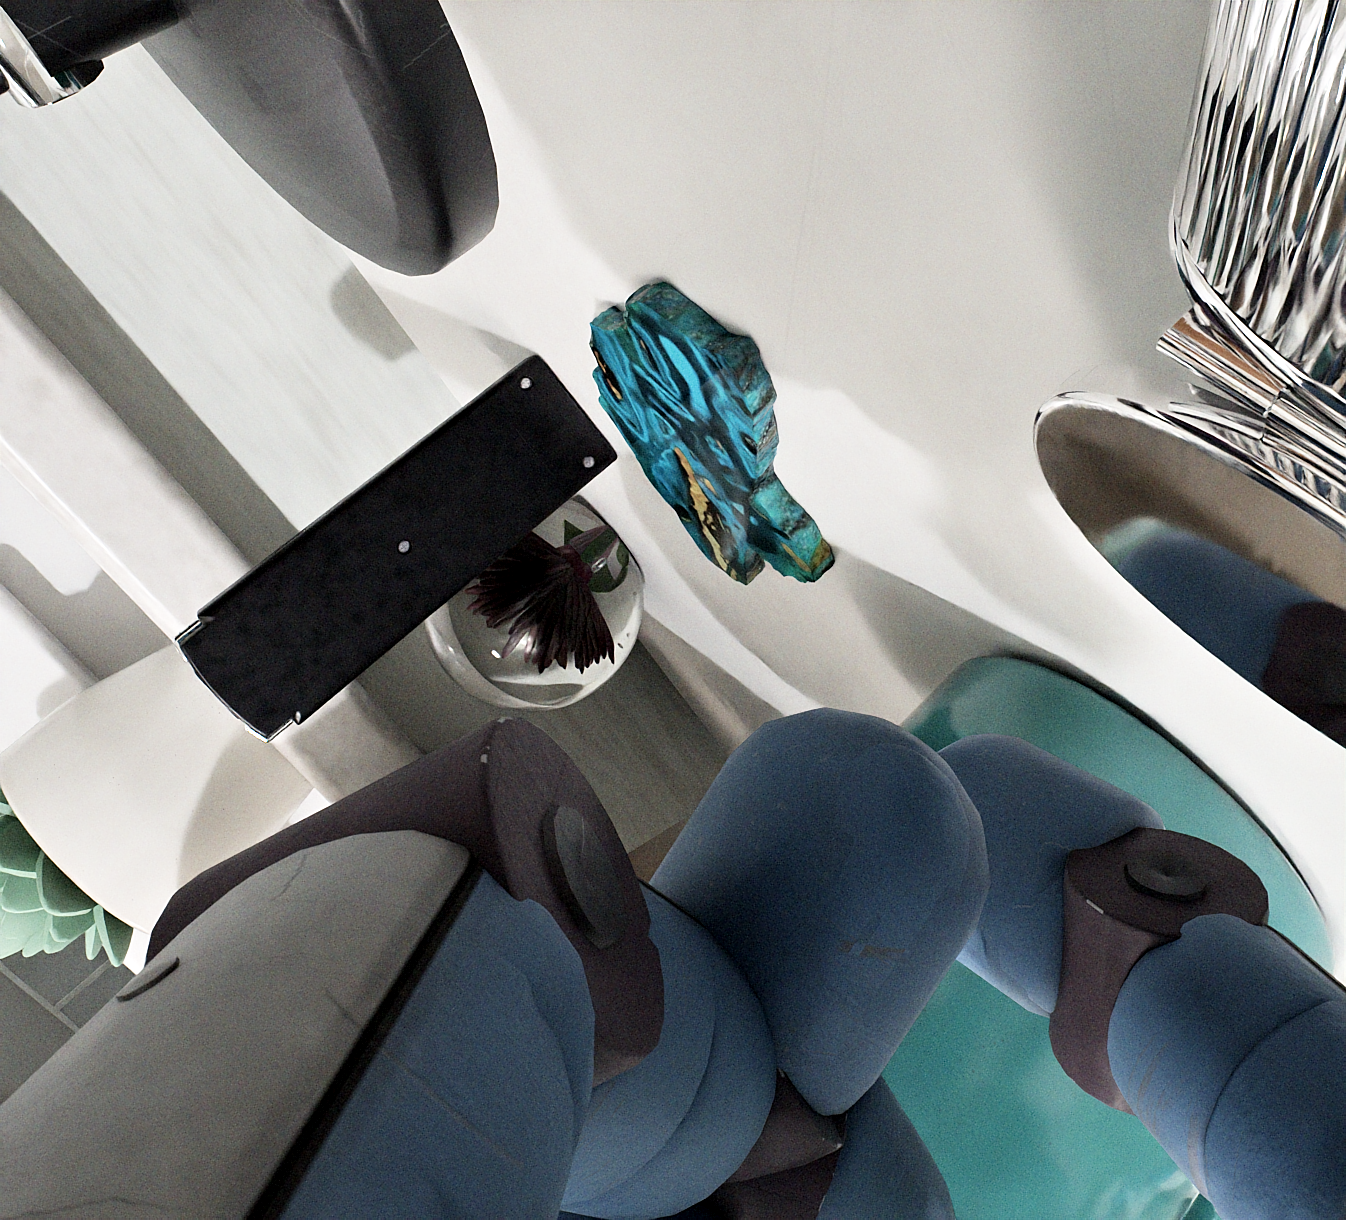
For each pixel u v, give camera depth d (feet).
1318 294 0.247
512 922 0.174
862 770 0.276
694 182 0.616
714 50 0.522
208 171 1.297
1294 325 0.257
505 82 0.706
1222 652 0.325
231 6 0.752
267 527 1.360
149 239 1.274
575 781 0.227
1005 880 0.357
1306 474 0.264
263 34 0.748
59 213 1.230
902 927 0.266
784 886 0.267
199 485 1.320
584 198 0.733
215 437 1.324
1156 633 0.573
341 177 0.844
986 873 0.288
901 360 0.580
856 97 0.471
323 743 1.317
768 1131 0.266
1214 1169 0.281
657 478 0.929
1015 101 0.408
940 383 0.568
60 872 1.284
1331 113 0.219
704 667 1.363
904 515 0.695
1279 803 0.594
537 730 0.221
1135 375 0.295
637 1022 0.199
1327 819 0.570
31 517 1.580
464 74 0.734
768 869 0.268
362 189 0.830
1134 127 0.377
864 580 0.811
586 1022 0.177
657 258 0.712
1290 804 0.587
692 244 0.665
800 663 1.061
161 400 1.294
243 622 0.914
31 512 1.579
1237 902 0.333
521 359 1.076
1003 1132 0.533
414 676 1.462
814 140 0.512
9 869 1.272
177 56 0.941
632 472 1.053
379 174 0.782
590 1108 0.207
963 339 0.528
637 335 0.756
